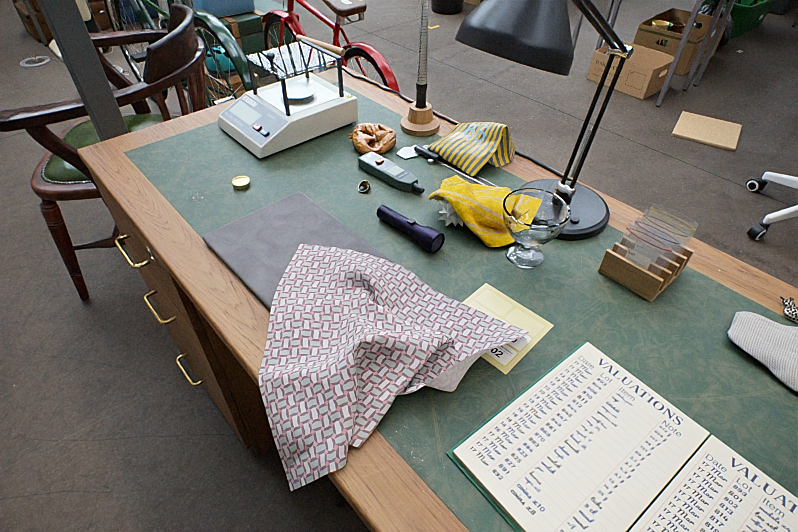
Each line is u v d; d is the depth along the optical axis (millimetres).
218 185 949
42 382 1509
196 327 945
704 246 824
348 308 702
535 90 3052
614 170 2390
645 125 2725
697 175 2360
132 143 1066
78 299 1761
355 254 778
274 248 798
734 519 498
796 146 2563
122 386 1500
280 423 597
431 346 610
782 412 599
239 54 1804
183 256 802
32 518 1223
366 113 1171
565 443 557
